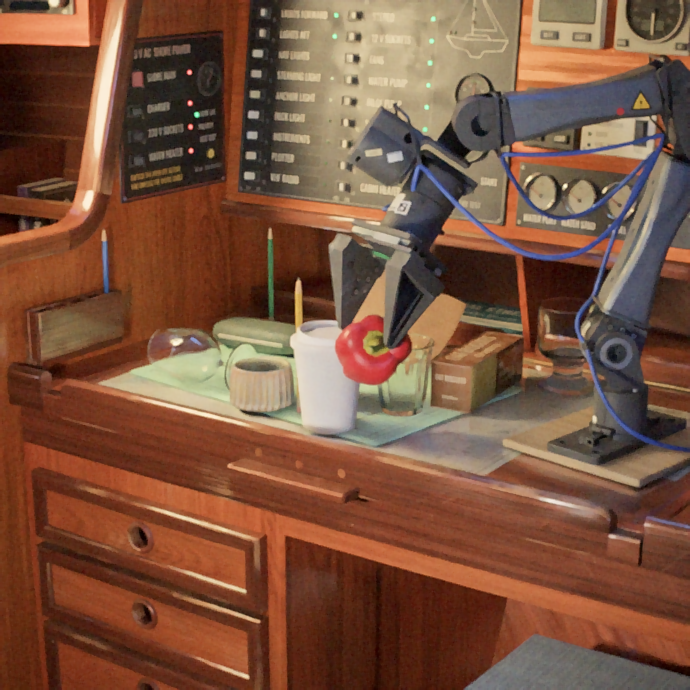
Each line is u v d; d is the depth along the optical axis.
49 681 2.062
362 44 2.099
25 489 2.023
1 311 1.934
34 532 2.032
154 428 1.813
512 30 1.957
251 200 2.250
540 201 1.961
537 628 2.249
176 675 1.899
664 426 1.723
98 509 1.921
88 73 2.796
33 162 2.780
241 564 1.789
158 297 2.192
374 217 2.123
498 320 2.247
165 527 1.853
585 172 1.919
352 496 1.634
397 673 2.035
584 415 1.795
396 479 1.610
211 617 1.832
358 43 2.103
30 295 1.974
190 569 1.844
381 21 2.076
